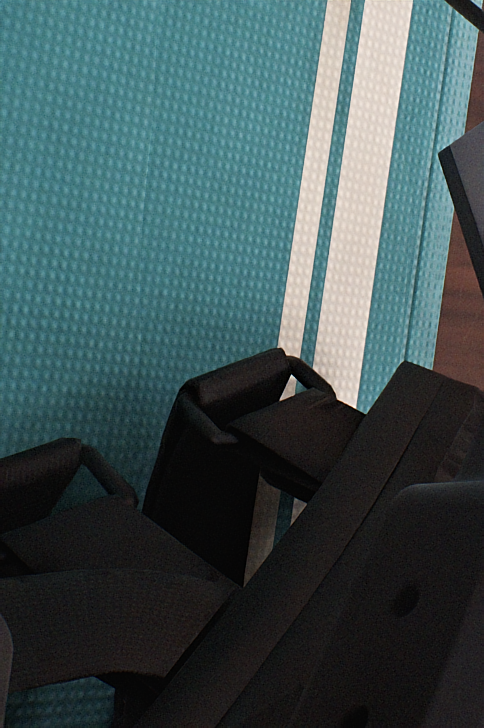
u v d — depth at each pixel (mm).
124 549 300
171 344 364
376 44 409
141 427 358
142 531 305
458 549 112
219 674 272
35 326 337
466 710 106
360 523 310
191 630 282
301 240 392
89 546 299
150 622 279
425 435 339
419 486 122
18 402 335
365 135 407
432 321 428
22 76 333
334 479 321
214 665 274
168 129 361
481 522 113
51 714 344
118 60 350
